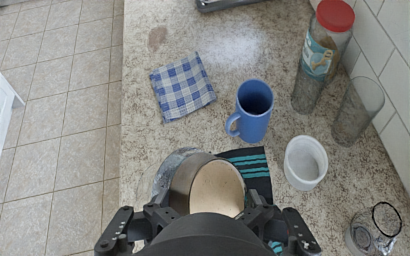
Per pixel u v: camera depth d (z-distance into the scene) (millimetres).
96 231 1443
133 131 634
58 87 1960
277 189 549
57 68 2056
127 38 792
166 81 689
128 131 635
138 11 851
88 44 2169
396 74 517
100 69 2025
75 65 2061
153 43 775
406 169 522
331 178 554
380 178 548
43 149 1709
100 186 1568
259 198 220
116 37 2190
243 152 592
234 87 683
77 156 1672
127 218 180
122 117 655
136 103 673
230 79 696
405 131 512
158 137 623
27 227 1468
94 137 1734
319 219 515
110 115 1813
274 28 782
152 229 197
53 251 1401
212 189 233
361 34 606
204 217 117
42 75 2029
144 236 195
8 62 2122
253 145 600
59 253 1395
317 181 505
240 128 576
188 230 107
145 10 852
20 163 1667
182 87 679
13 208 1525
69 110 1851
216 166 239
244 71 707
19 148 1721
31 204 1532
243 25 794
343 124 615
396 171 553
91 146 1703
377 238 401
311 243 147
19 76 2038
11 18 2404
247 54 736
